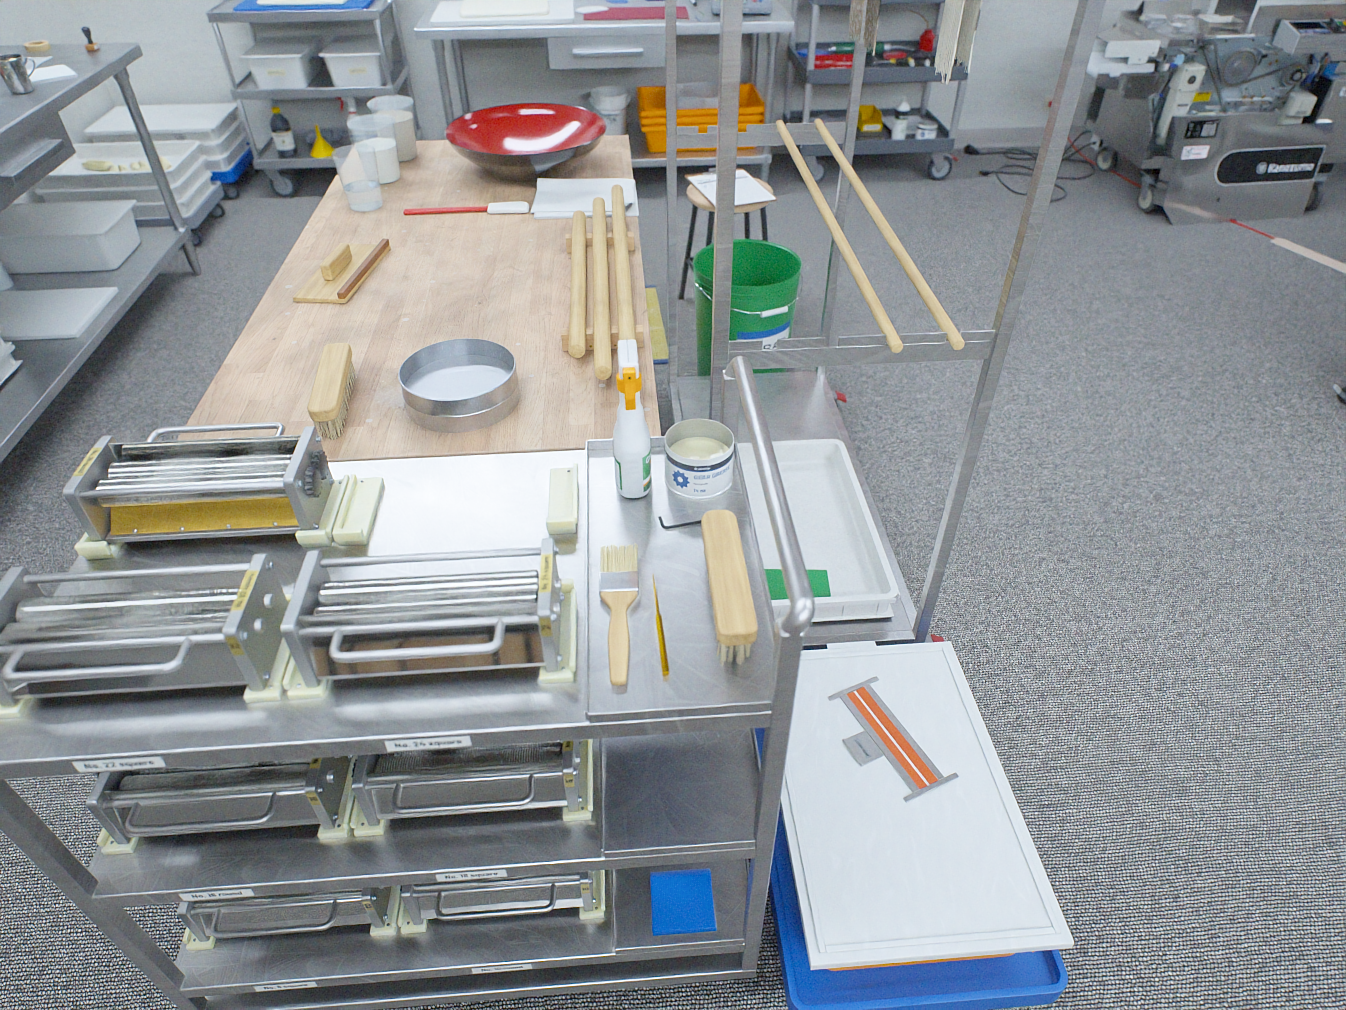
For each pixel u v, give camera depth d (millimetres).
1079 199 4208
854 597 1870
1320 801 1781
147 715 952
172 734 933
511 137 2388
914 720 1621
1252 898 1630
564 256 1907
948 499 1643
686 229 3951
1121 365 3059
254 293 3487
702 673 994
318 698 968
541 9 3696
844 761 1555
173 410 2862
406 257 1905
